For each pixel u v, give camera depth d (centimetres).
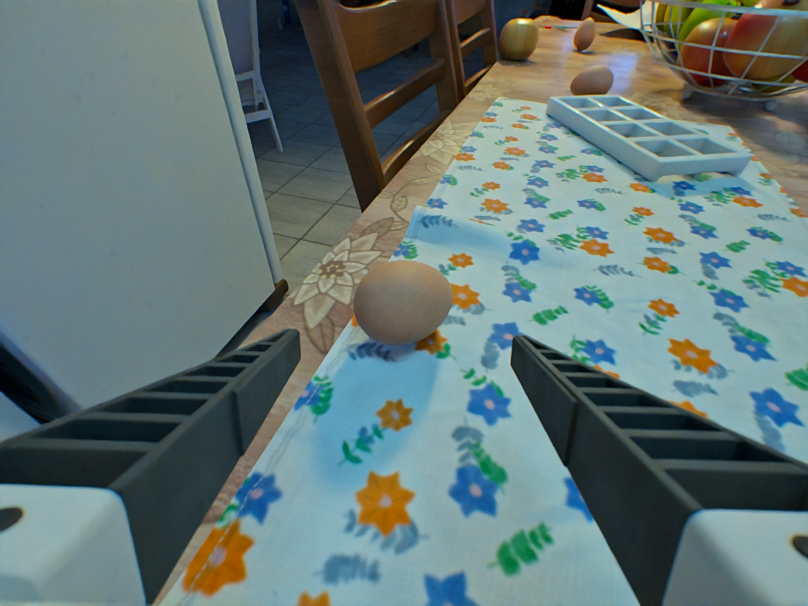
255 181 104.3
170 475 6.1
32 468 6.1
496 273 24.6
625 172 36.7
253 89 210.4
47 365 64.5
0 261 55.1
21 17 51.0
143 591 5.6
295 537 13.3
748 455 6.6
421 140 70.6
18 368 68.8
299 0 37.0
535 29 70.8
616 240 27.8
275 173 213.8
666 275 24.9
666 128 42.5
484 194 32.7
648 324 21.5
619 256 26.4
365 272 24.5
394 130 269.6
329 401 17.4
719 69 51.3
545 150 40.5
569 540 13.5
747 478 5.8
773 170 38.1
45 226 59.4
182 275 87.7
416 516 13.9
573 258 25.7
